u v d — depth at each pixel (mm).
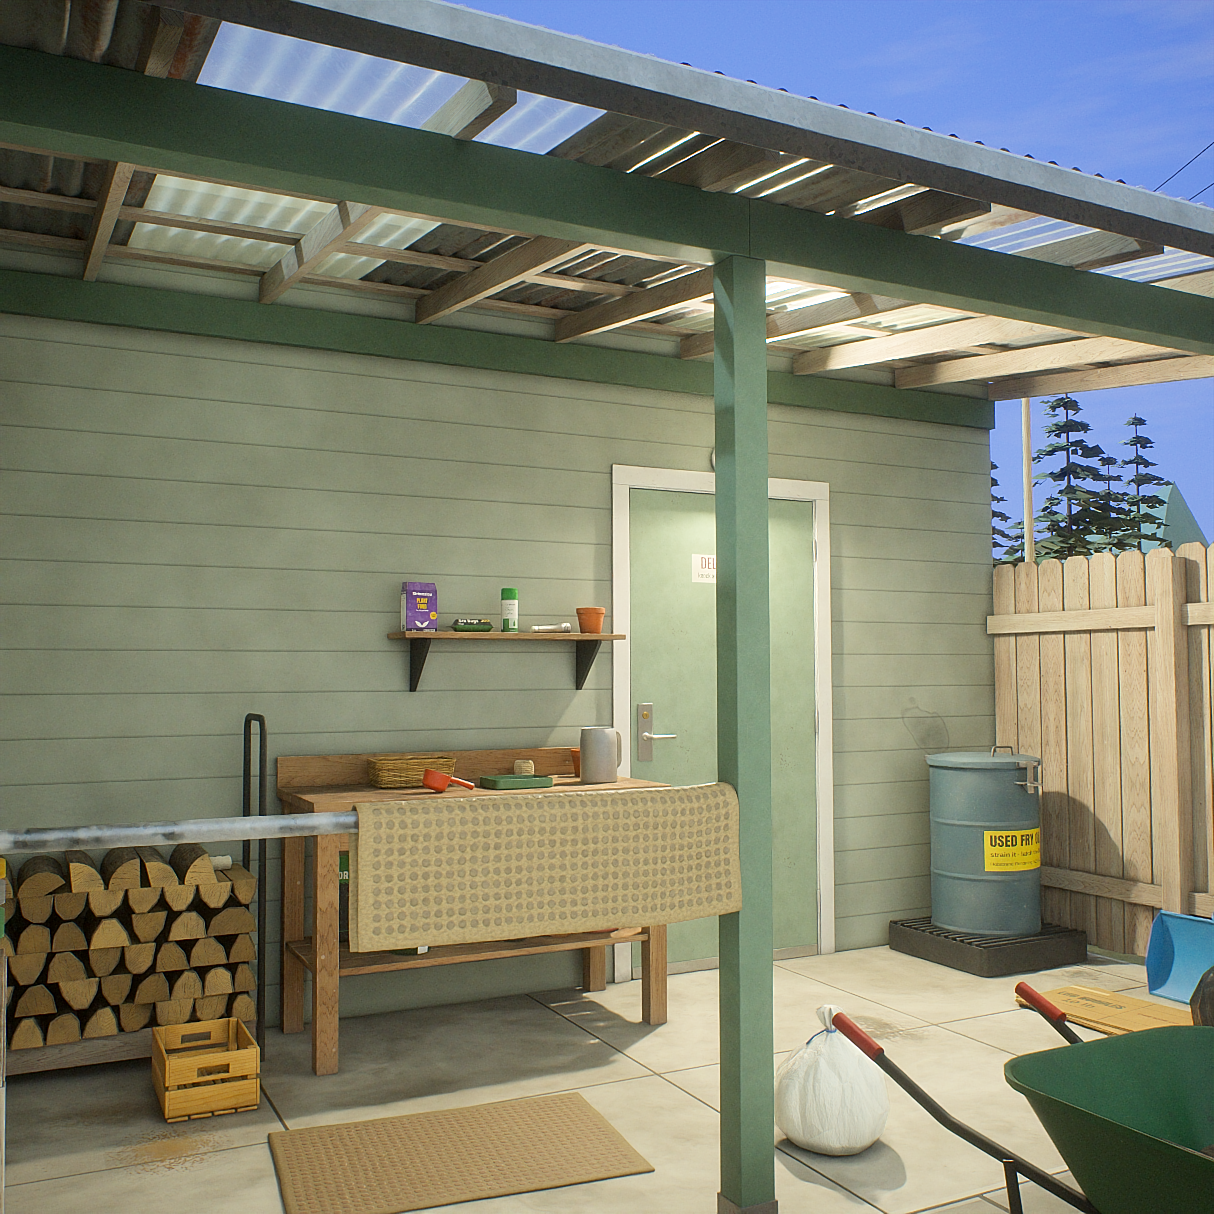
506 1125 3310
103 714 4060
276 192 3195
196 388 4250
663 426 5117
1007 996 4634
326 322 4434
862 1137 3066
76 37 2323
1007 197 2696
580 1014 4423
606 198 2574
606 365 4960
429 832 2329
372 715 4483
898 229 2973
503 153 2468
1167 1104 2198
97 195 3405
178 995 3739
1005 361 5028
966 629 5840
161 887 3738
